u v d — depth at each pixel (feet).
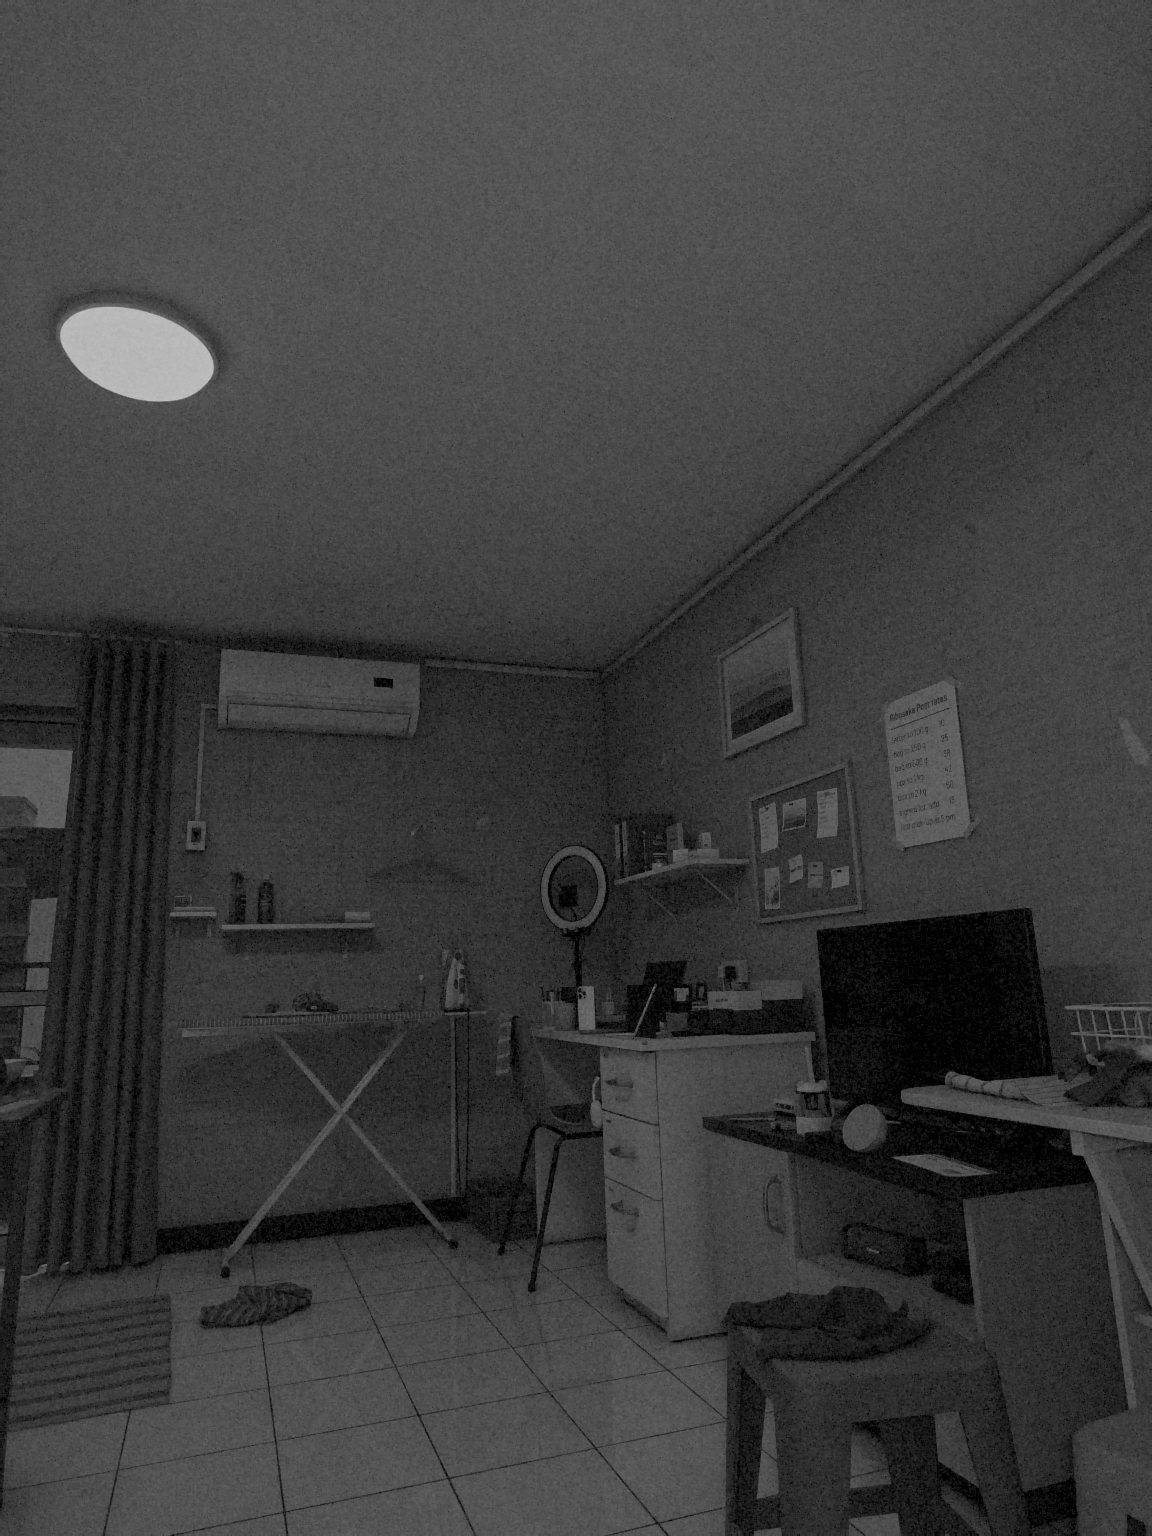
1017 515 7.217
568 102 5.337
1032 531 7.073
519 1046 10.607
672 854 11.907
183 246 6.273
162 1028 12.026
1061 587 6.802
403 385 7.797
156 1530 5.551
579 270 6.601
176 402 7.921
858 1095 7.767
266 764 13.148
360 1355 8.098
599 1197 11.650
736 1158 7.928
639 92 5.291
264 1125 12.173
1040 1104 4.320
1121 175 5.957
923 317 7.193
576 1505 5.667
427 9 4.804
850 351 7.558
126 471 8.937
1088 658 6.561
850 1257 6.958
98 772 11.848
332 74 5.128
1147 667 6.134
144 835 11.809
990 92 5.362
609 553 10.990
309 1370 7.815
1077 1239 5.748
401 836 13.553
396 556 10.885
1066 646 6.739
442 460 8.929
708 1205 8.498
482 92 5.260
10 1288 6.073
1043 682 6.917
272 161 5.653
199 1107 11.973
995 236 6.420
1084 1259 5.734
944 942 6.915
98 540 10.267
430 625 12.999
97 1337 8.696
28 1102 5.563
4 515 9.672
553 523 10.227
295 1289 9.431
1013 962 6.305
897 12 4.897
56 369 7.456
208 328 7.053
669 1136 8.516
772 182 5.922
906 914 8.195
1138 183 6.022
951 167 5.855
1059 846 6.722
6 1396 5.949
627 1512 5.575
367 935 13.103
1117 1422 3.294
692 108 5.400
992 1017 6.456
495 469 9.116
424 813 13.735
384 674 13.303
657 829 12.425
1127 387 6.363
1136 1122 3.777
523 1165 11.105
